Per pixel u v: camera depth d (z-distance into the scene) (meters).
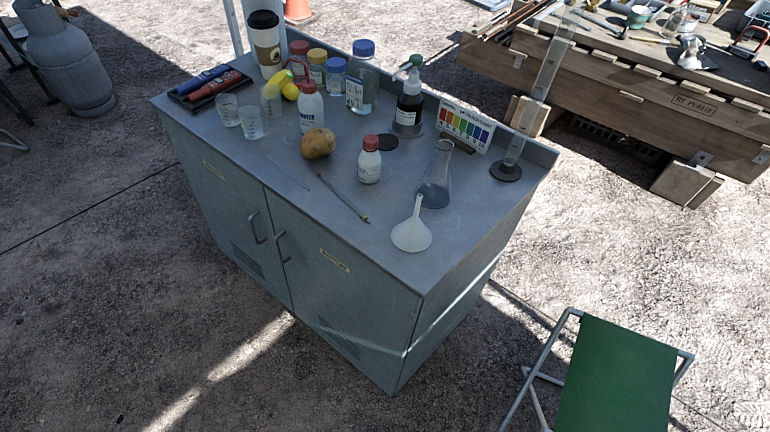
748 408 1.385
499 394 1.425
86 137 2.280
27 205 1.984
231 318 1.612
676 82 1.650
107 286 1.707
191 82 1.126
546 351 1.158
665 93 1.682
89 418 1.398
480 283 1.283
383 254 0.816
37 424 1.389
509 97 2.442
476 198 0.901
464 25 2.963
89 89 2.246
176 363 1.508
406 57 2.720
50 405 1.426
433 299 0.885
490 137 0.928
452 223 0.861
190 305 1.649
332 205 0.895
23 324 1.610
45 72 2.139
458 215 0.873
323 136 0.929
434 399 1.418
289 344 1.545
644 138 1.884
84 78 2.196
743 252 1.761
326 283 1.092
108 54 2.798
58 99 2.479
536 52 1.928
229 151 1.005
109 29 3.005
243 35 2.924
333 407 1.407
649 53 1.672
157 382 1.467
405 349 1.012
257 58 1.211
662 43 1.707
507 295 1.654
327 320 1.297
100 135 2.289
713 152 1.735
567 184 2.013
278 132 1.045
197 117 1.086
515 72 2.104
